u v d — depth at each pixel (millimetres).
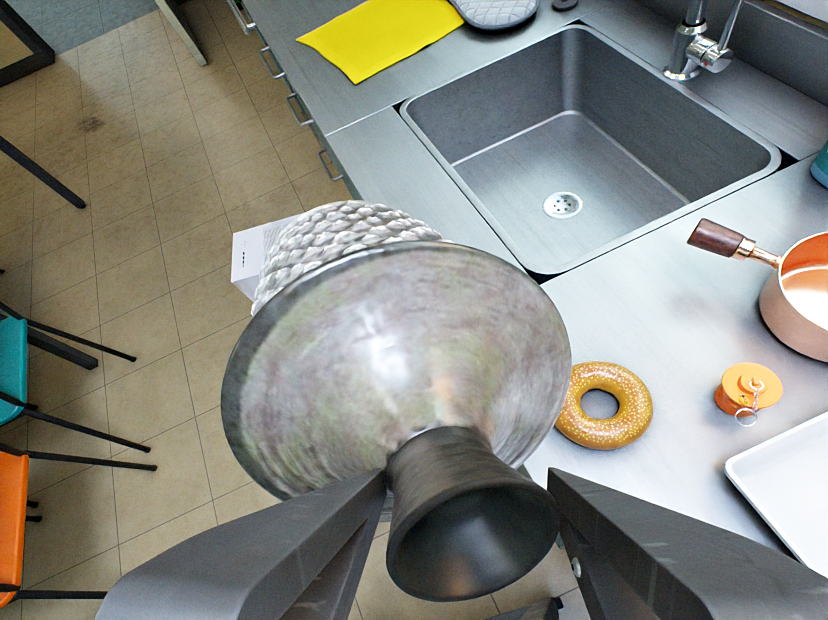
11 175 2888
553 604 1005
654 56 799
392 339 143
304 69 1029
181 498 1577
